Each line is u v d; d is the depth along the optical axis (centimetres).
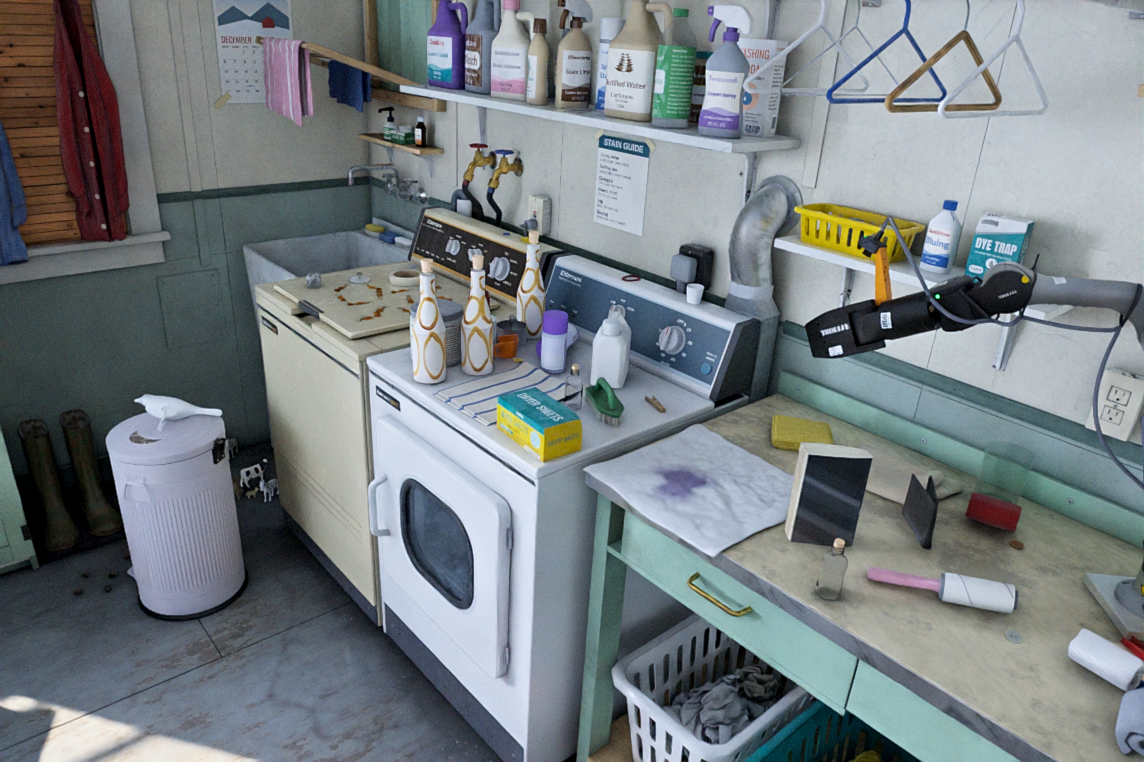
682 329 194.8
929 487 145.6
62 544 263.7
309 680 221.4
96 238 260.1
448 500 178.3
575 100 207.9
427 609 200.8
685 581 148.9
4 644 225.5
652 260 221.5
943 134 154.5
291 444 255.4
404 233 315.3
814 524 137.5
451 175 285.5
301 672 223.9
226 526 240.2
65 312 274.0
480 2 232.1
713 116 168.7
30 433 271.4
